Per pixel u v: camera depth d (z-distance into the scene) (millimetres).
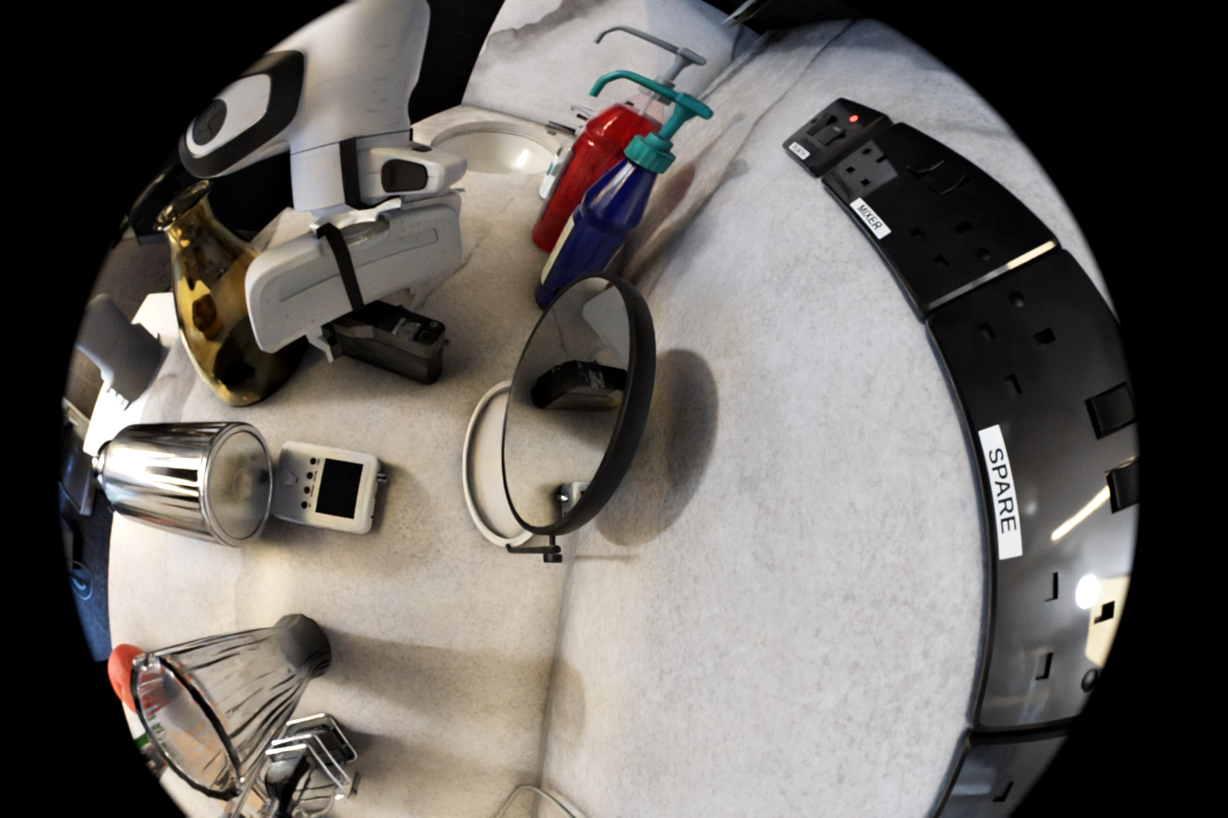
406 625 248
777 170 169
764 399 161
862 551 94
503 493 315
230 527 134
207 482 109
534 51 320
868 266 103
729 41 229
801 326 143
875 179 82
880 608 80
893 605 75
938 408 74
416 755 207
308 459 221
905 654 64
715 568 162
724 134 267
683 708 144
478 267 371
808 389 135
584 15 204
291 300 145
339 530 229
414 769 200
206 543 157
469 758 230
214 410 182
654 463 248
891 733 54
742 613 136
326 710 181
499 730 254
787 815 65
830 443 119
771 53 158
